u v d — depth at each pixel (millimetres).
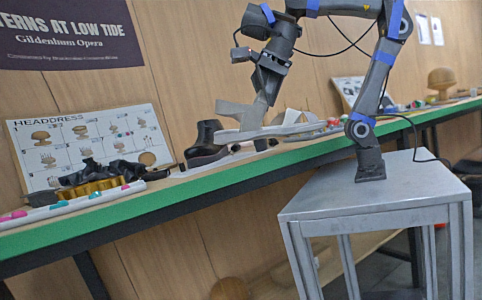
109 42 926
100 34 908
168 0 1039
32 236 369
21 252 364
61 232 388
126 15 953
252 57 570
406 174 594
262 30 573
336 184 637
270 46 572
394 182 555
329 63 1613
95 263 937
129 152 893
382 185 553
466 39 2907
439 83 1377
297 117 593
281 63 577
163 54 1046
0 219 409
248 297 1104
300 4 565
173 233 1116
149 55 1013
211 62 1175
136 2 970
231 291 1048
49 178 750
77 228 399
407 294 911
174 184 509
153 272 1067
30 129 785
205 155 765
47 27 828
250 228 1349
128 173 800
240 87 1272
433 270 935
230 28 1216
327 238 1570
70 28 860
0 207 788
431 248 915
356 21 1743
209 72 1173
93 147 843
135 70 987
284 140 937
